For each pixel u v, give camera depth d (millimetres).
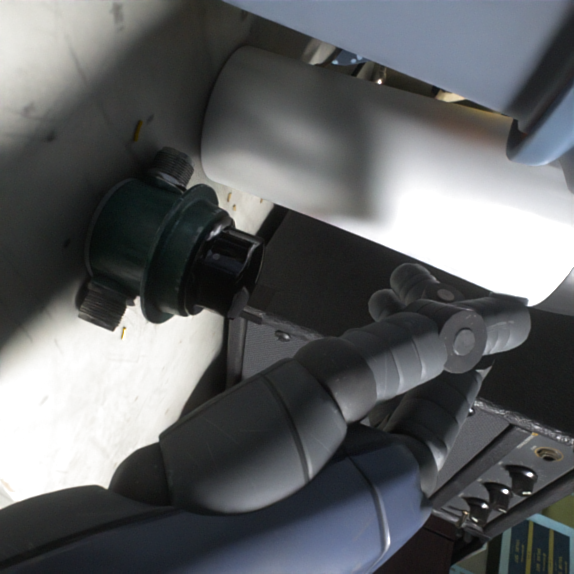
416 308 137
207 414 109
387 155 214
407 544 1161
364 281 381
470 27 113
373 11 123
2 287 149
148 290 173
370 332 128
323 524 103
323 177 225
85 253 181
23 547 88
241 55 234
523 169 203
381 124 216
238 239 179
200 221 175
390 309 198
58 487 236
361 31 131
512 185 203
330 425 110
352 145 217
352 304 366
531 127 130
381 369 119
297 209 251
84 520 92
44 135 142
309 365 117
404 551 1150
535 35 106
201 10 196
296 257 389
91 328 209
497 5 105
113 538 90
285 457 103
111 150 175
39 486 218
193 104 219
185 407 400
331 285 375
